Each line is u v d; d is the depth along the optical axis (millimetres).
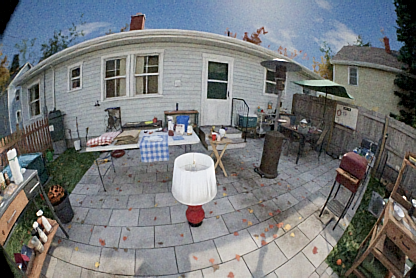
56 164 1913
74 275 430
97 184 1825
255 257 1081
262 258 1059
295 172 2659
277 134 2296
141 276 792
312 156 3490
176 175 1178
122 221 1323
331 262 728
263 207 1769
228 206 1809
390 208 325
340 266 645
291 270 859
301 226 1358
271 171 2460
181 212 1653
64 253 548
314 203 1711
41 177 1139
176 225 1447
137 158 2922
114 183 1966
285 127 3353
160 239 1230
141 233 1245
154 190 1995
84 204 1332
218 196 2001
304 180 2353
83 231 952
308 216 1492
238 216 1635
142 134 2100
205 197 1183
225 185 2265
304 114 4916
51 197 768
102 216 1282
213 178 1258
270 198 1943
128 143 1668
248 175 2569
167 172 2519
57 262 389
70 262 517
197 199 1152
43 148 1908
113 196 1680
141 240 1161
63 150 2615
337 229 1123
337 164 2947
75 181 1701
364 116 2323
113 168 2240
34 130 1457
